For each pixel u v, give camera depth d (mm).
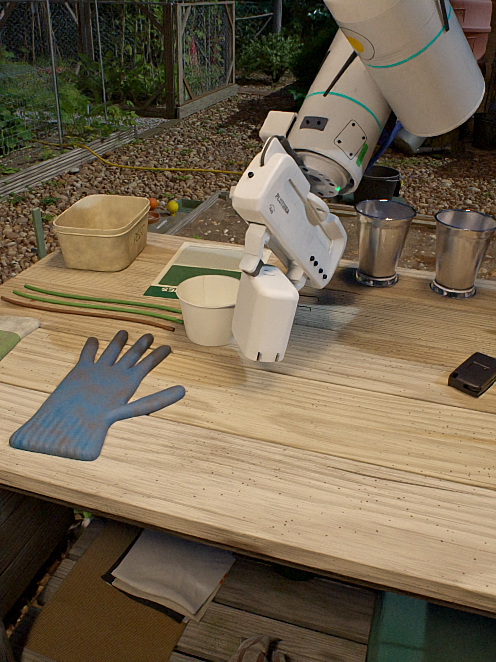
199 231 2968
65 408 614
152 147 4844
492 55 5184
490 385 690
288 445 596
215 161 4464
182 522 514
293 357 732
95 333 769
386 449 591
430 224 3111
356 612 1024
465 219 893
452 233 833
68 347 739
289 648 964
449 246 846
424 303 868
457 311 848
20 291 867
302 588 1064
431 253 2843
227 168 4306
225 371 702
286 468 564
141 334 770
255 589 1060
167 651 950
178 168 4198
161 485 541
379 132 694
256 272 639
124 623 991
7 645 882
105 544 1132
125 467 560
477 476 560
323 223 706
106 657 938
